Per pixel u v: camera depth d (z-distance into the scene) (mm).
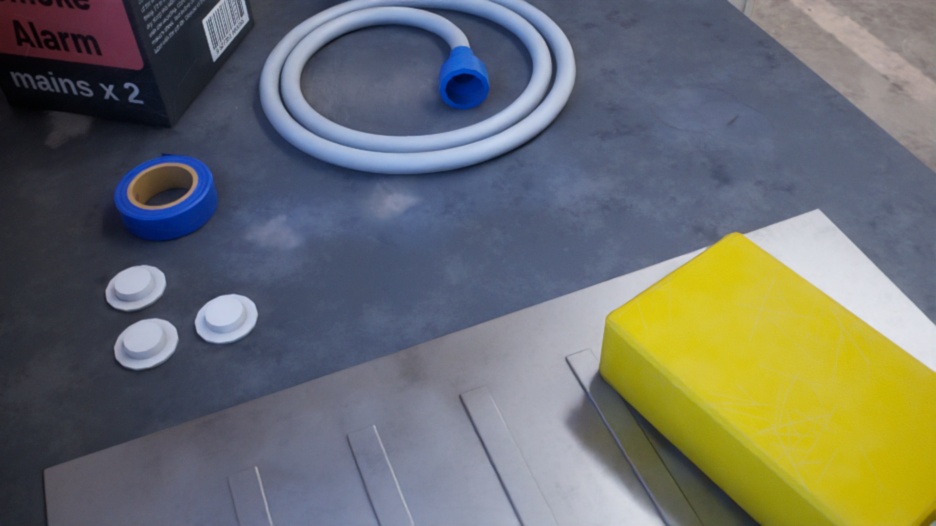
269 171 568
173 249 521
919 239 507
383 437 423
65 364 463
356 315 480
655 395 399
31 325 483
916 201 530
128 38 553
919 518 332
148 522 394
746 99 607
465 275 499
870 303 471
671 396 388
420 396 439
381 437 423
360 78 639
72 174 573
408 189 552
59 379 456
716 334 397
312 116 585
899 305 469
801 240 506
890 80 2152
